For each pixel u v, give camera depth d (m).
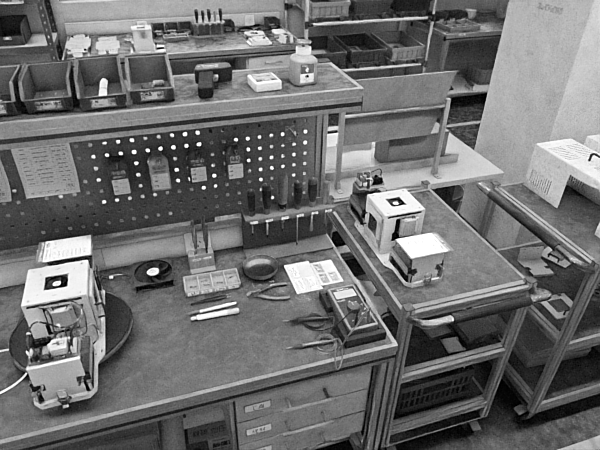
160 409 1.211
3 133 1.099
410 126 2.096
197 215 1.647
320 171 1.711
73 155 1.414
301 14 4.555
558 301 1.928
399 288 1.558
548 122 2.318
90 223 1.545
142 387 1.240
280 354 1.333
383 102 1.941
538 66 2.321
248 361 1.312
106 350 1.272
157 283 1.529
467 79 4.963
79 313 1.234
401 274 1.600
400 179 2.181
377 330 1.368
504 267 1.651
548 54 2.254
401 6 4.192
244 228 1.663
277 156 1.618
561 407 2.139
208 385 1.247
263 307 1.480
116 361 1.306
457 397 1.900
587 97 2.261
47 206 1.473
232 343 1.362
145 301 1.495
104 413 1.178
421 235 1.584
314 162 1.674
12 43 3.639
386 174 2.217
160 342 1.362
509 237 2.710
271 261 1.631
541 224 1.743
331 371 1.336
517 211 1.733
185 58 3.731
